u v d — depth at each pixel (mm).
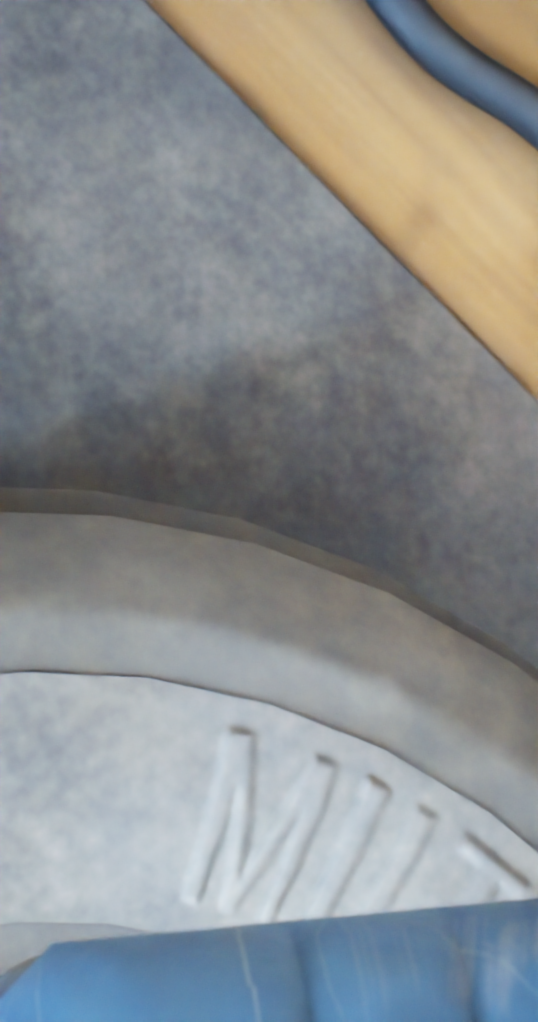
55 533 365
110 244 472
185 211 478
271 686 366
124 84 477
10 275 466
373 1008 93
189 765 360
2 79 470
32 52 472
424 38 494
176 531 373
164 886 361
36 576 360
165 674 361
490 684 382
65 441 465
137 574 365
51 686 355
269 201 483
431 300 491
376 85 499
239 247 480
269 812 363
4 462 461
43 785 354
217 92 483
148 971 94
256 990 93
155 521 381
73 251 470
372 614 378
